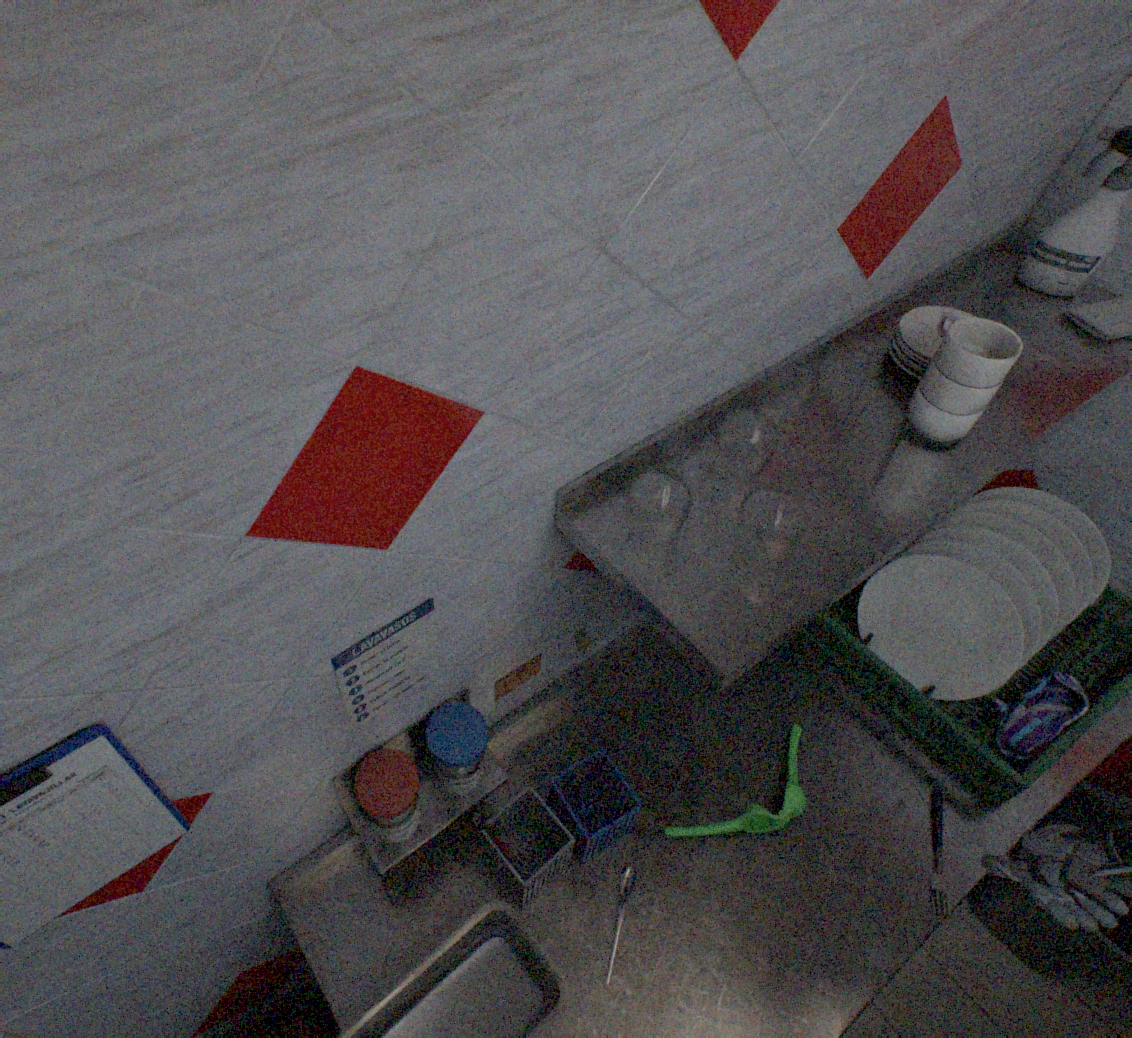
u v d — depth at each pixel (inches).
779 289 41.78
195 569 28.82
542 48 23.70
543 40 23.55
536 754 57.76
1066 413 45.62
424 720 49.02
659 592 38.49
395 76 21.47
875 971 48.41
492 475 36.68
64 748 29.95
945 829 53.51
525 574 45.24
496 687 52.93
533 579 46.28
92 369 21.57
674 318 37.55
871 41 33.07
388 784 45.34
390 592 37.77
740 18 27.77
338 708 41.88
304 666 37.39
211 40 18.24
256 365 24.70
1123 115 51.05
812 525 40.90
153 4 17.11
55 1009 43.98
